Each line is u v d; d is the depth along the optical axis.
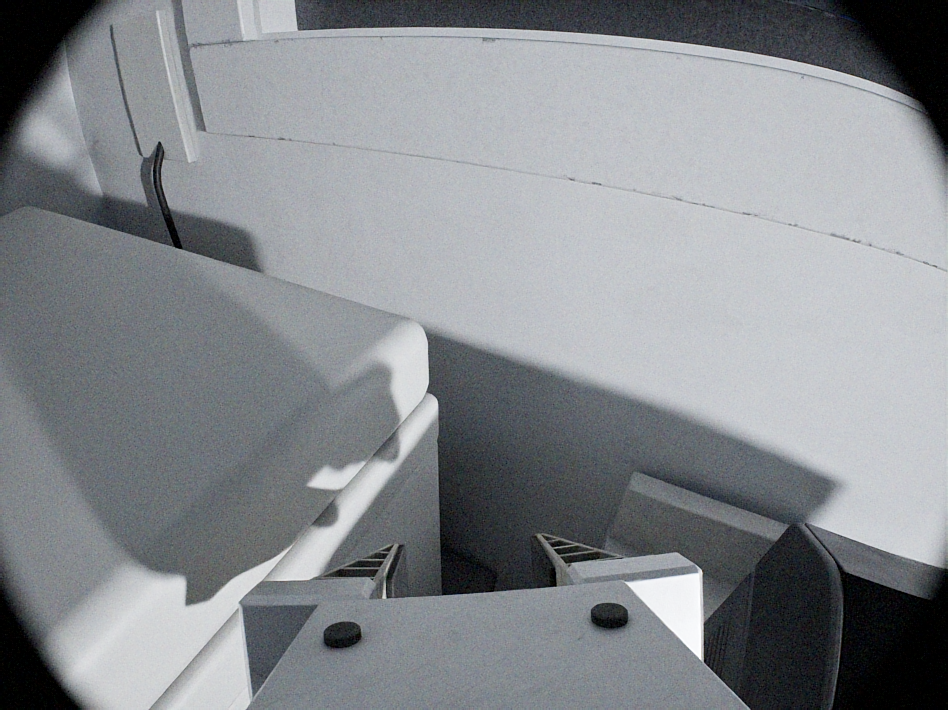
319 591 0.095
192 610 0.116
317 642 0.069
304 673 0.060
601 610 0.071
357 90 0.238
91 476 0.124
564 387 0.302
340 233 0.318
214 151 0.330
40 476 0.122
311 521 0.161
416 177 0.266
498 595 0.085
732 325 0.228
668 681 0.053
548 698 0.052
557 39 0.193
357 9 0.252
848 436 0.228
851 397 0.217
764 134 0.167
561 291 0.264
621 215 0.224
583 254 0.245
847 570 0.133
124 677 0.098
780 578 0.171
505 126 0.214
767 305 0.214
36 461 0.127
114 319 0.193
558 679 0.056
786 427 0.243
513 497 0.396
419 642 0.068
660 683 0.053
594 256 0.243
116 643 0.095
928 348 0.185
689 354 0.248
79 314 0.196
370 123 0.246
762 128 0.167
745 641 0.181
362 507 0.192
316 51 0.235
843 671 0.205
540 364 0.300
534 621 0.073
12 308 0.200
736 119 0.169
